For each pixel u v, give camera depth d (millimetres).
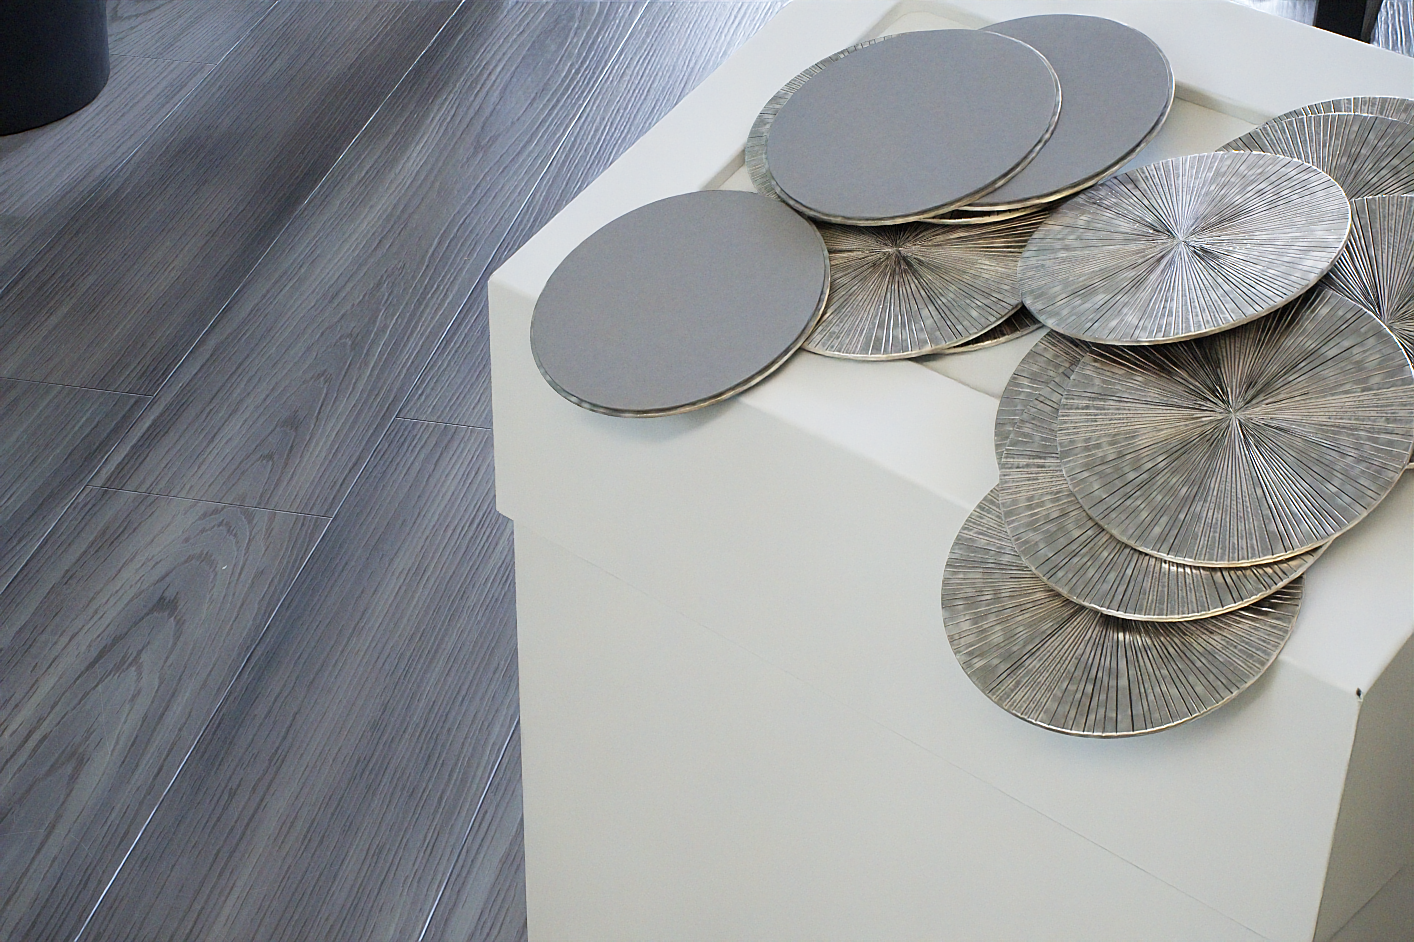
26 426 1775
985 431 734
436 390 1827
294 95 2277
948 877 792
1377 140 764
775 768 833
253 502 1695
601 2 2483
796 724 815
